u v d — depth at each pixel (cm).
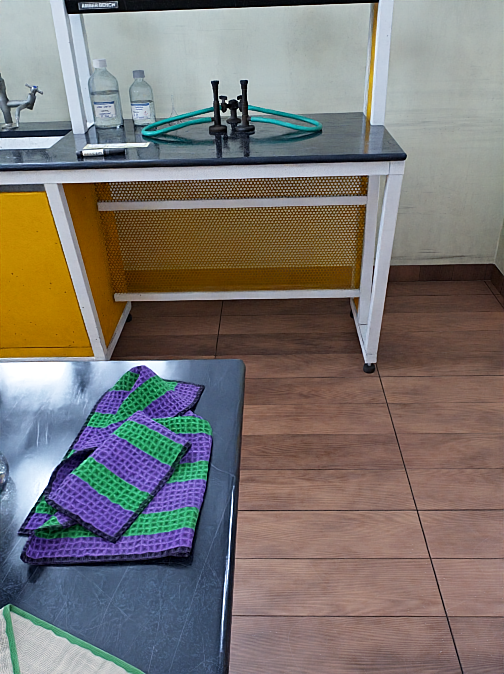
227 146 164.8
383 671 117.3
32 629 42.7
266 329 232.9
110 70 220.0
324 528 148.2
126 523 50.1
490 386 196.2
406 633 123.9
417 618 126.7
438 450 170.9
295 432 179.7
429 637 123.0
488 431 177.1
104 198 208.8
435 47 212.9
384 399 192.2
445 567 137.3
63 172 158.8
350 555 141.0
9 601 44.9
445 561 138.7
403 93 221.7
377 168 155.9
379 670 117.5
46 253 176.5
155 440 56.7
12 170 157.2
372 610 128.6
